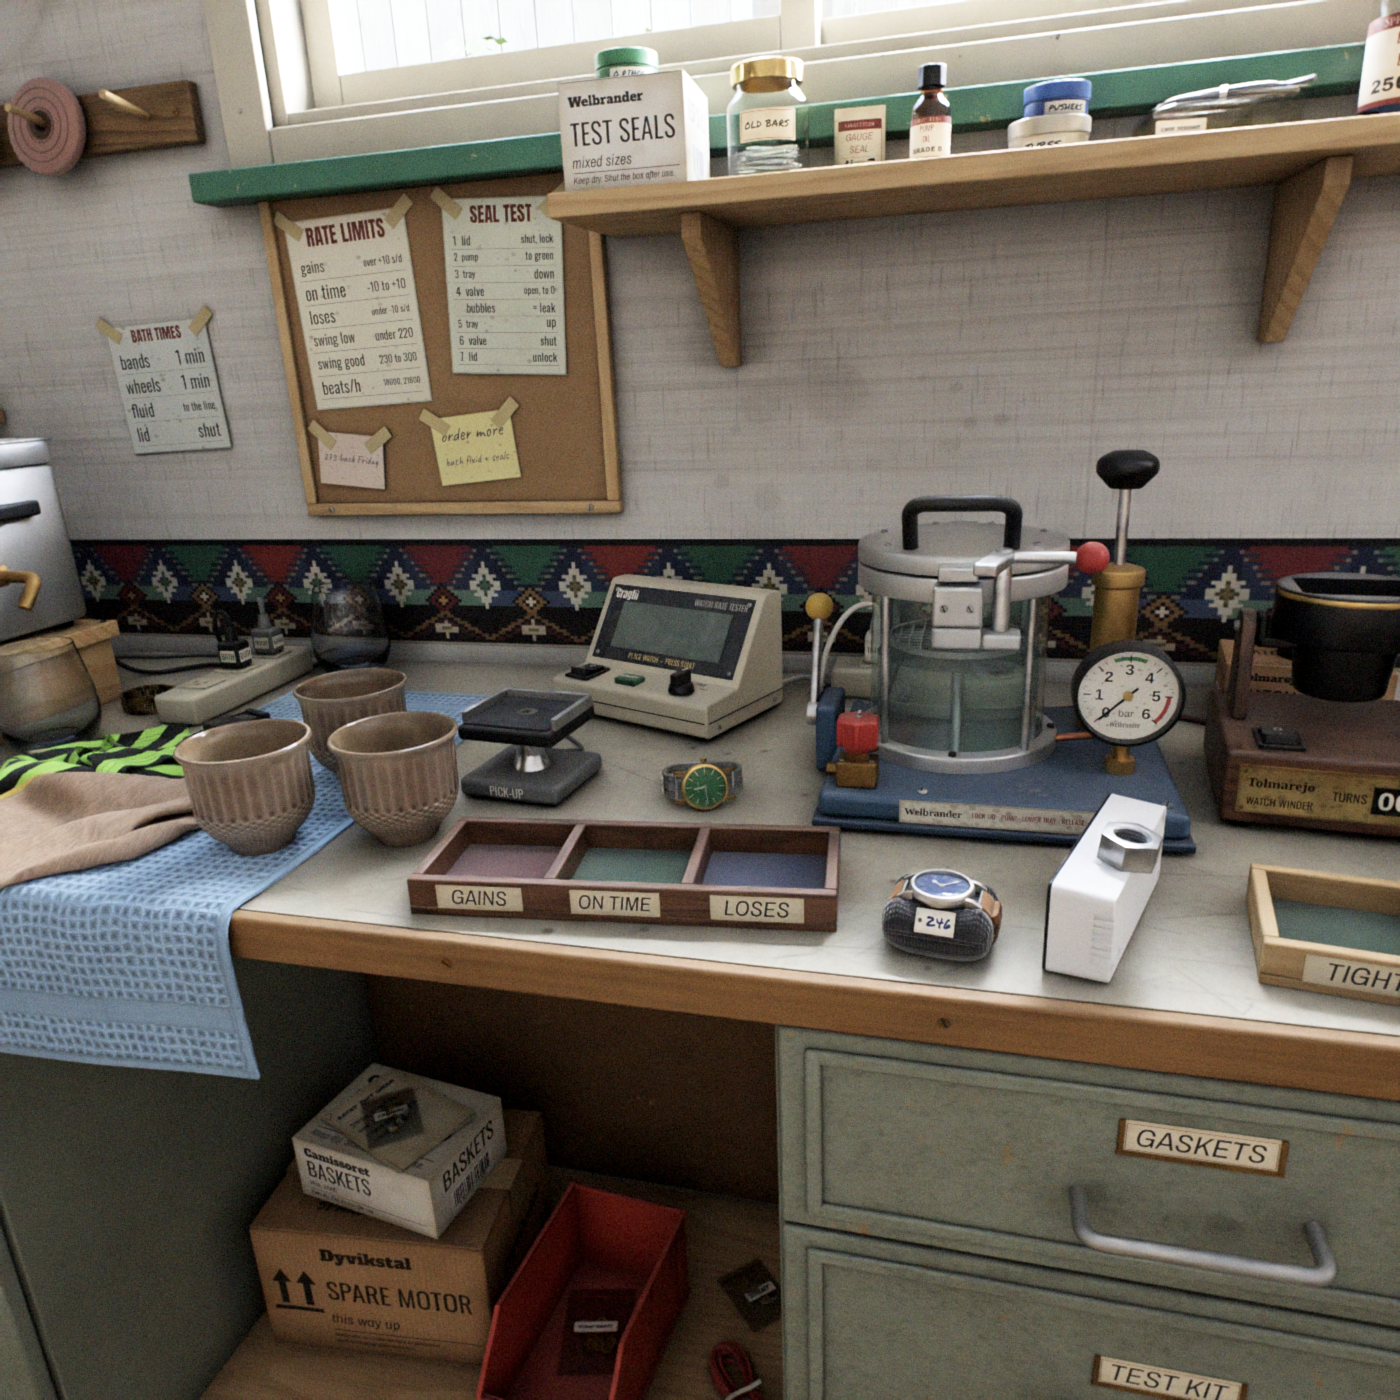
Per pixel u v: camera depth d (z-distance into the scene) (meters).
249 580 1.311
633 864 0.714
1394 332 0.913
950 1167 0.605
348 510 1.224
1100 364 0.981
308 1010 1.306
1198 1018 0.536
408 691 1.143
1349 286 0.911
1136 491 1.008
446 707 1.083
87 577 1.376
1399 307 0.906
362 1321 1.170
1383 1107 0.524
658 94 0.856
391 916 0.675
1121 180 0.832
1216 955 0.590
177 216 1.179
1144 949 0.599
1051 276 0.969
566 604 1.206
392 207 1.101
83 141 1.147
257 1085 1.216
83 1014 0.735
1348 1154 0.537
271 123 1.113
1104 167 0.776
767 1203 1.413
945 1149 0.601
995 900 0.610
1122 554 0.815
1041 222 0.957
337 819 0.821
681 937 0.634
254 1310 1.228
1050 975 0.579
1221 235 0.923
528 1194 1.254
